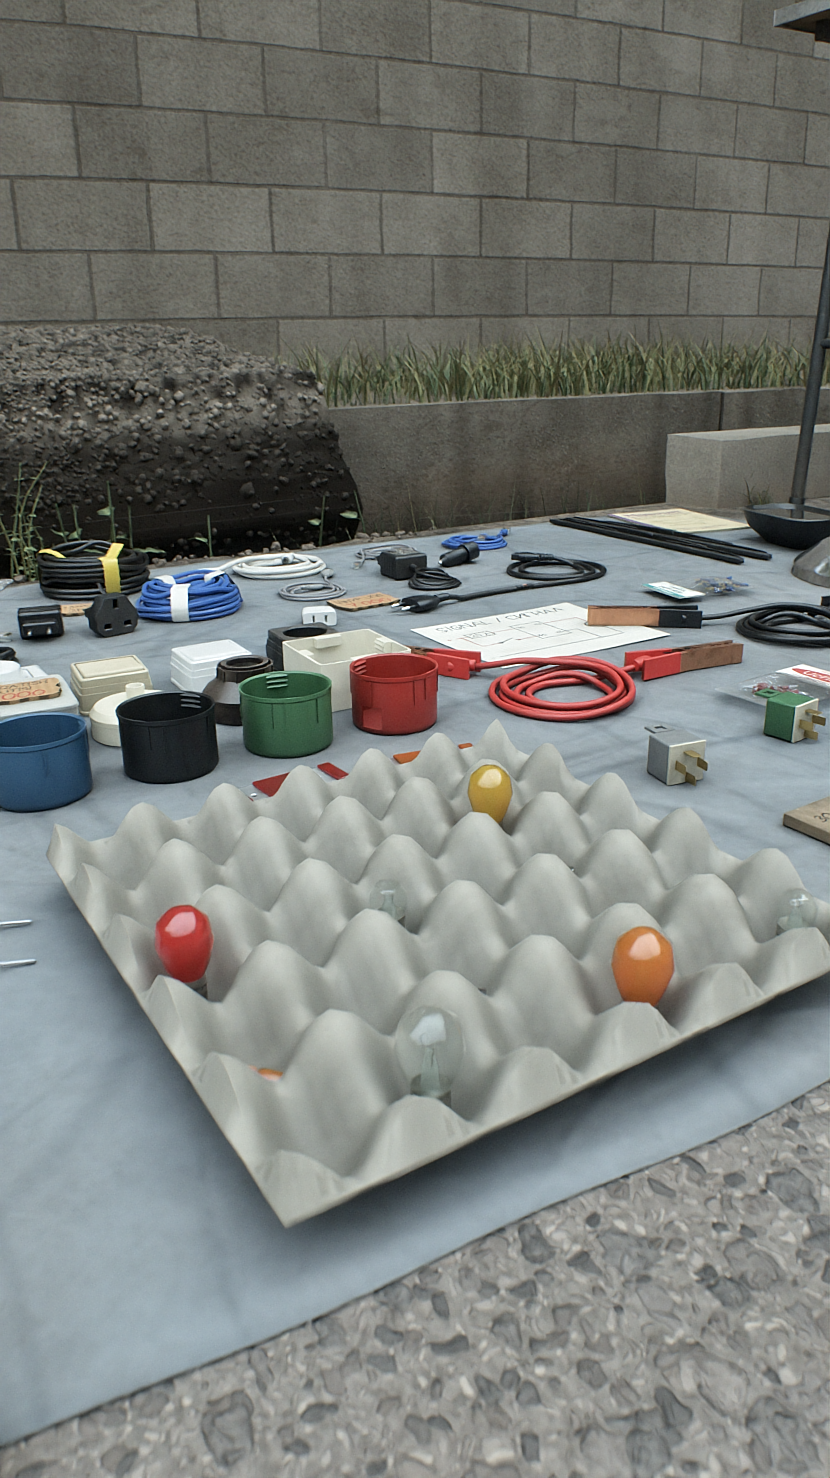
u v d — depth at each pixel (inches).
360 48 129.66
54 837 21.51
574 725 31.43
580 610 44.62
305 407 71.75
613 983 17.62
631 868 20.28
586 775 27.79
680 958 18.42
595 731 30.91
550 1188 14.23
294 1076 15.05
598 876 20.51
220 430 68.71
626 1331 12.16
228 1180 14.48
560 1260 13.17
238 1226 13.69
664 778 27.03
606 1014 15.71
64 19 113.53
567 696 33.98
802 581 49.36
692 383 109.64
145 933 18.10
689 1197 14.09
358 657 33.05
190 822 23.34
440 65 135.13
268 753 29.39
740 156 161.86
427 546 59.92
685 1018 16.20
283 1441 10.99
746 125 160.63
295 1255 13.23
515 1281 12.88
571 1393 11.44
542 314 153.72
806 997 18.17
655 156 154.62
